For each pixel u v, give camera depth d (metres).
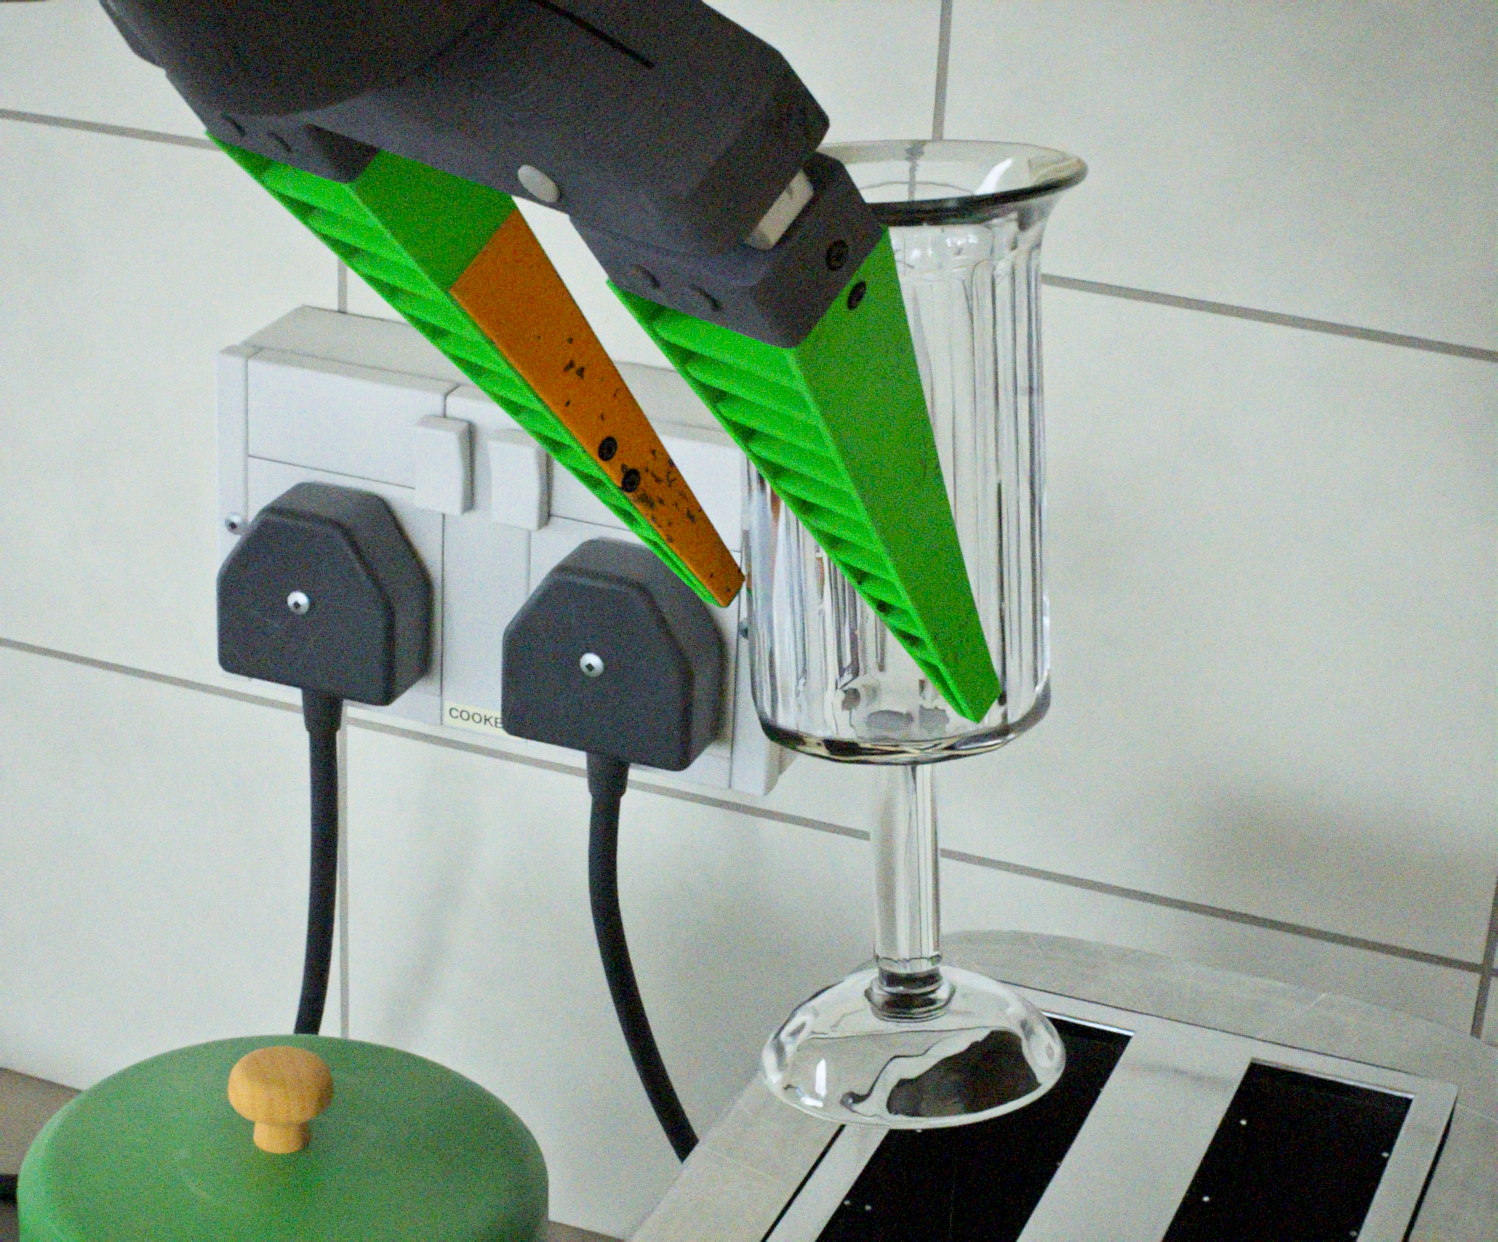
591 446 0.496
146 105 0.830
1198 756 0.794
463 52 0.382
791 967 0.858
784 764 0.800
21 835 0.935
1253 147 0.733
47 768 0.922
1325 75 0.721
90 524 0.885
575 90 0.378
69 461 0.880
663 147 0.376
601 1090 0.895
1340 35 0.716
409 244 0.457
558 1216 0.917
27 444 0.883
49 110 0.841
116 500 0.879
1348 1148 0.650
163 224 0.842
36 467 0.885
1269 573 0.770
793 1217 0.593
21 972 0.955
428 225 0.459
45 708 0.915
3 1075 0.970
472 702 0.811
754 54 0.380
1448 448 0.743
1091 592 0.788
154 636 0.892
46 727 0.917
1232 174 0.737
